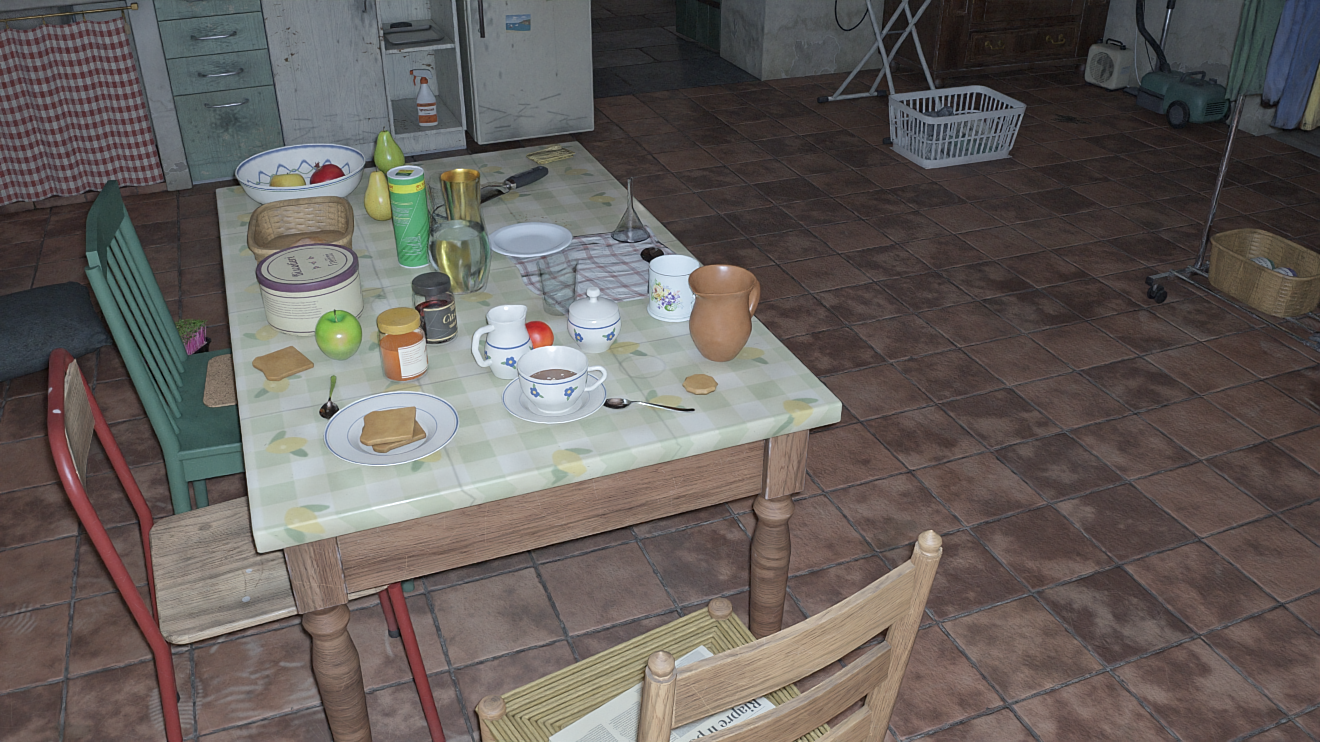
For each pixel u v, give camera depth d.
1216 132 5.221
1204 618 2.324
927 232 4.127
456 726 2.075
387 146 2.432
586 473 1.516
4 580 2.417
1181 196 4.486
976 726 2.075
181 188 4.504
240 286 1.973
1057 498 2.698
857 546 2.540
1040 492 2.722
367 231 2.188
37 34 3.978
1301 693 2.134
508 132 4.879
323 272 1.803
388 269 2.034
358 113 4.623
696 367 1.724
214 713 2.094
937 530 2.591
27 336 3.136
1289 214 4.321
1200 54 5.405
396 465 1.493
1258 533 2.574
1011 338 3.410
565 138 5.062
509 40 4.680
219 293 3.673
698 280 1.716
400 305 1.907
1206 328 3.474
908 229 4.151
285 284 1.761
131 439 2.912
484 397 1.646
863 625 1.153
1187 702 2.120
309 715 2.093
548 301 1.921
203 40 4.254
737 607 2.363
